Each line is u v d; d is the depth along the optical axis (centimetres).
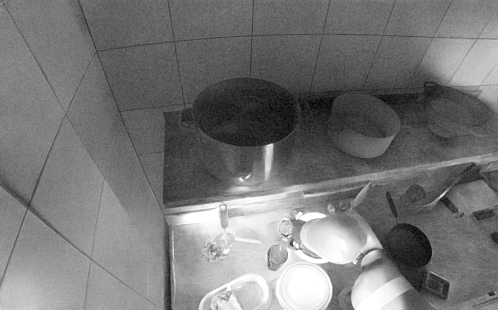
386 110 74.5
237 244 121.9
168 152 72.1
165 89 71.8
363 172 67.9
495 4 64.1
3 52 28.2
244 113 79.6
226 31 61.9
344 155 71.9
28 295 27.7
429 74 82.0
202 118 70.7
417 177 136.1
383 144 66.8
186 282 109.6
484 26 69.5
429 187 157.2
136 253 73.8
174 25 58.5
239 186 64.8
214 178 66.4
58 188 38.5
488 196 140.5
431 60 77.3
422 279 108.0
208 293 106.6
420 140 76.6
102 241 52.2
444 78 84.4
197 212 122.1
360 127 79.2
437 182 153.9
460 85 88.4
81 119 49.4
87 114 52.4
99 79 60.6
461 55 77.2
